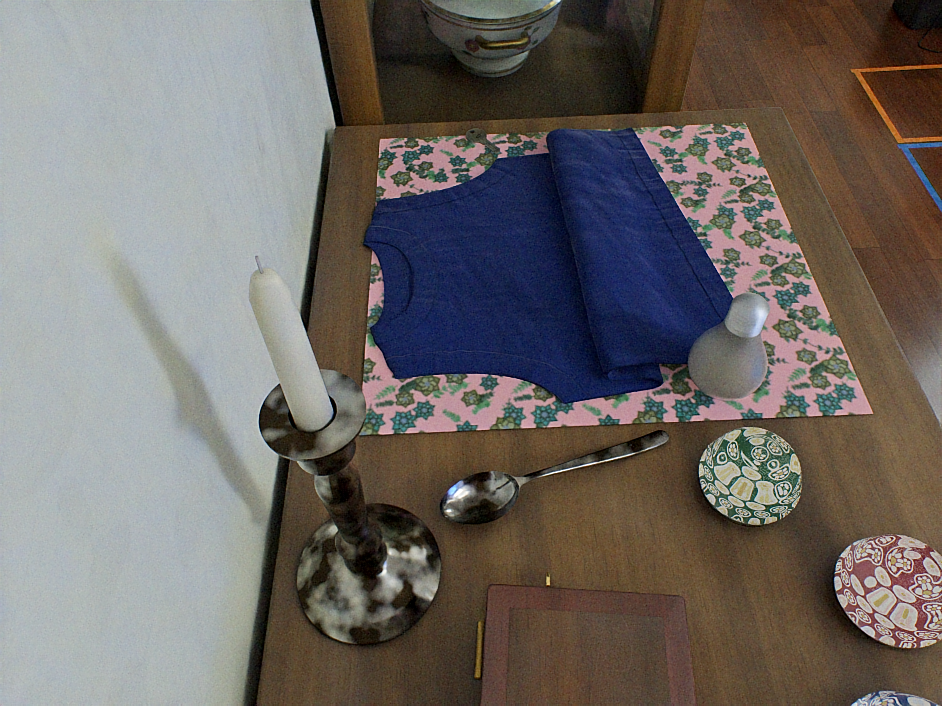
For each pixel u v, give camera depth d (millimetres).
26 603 258
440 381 616
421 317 654
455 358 625
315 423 348
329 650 486
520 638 414
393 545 506
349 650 486
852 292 667
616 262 666
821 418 586
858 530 528
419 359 626
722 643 483
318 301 677
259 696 471
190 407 411
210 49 472
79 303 300
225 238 483
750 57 2527
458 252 704
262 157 580
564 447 576
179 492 391
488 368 618
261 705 467
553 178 767
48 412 276
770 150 794
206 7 468
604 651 409
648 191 749
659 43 838
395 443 582
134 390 345
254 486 522
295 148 695
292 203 672
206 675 420
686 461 565
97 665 303
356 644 485
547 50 1112
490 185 763
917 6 2542
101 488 311
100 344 316
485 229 722
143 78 371
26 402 263
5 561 248
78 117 307
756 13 2702
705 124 826
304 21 763
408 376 617
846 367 614
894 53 2515
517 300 664
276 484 579
